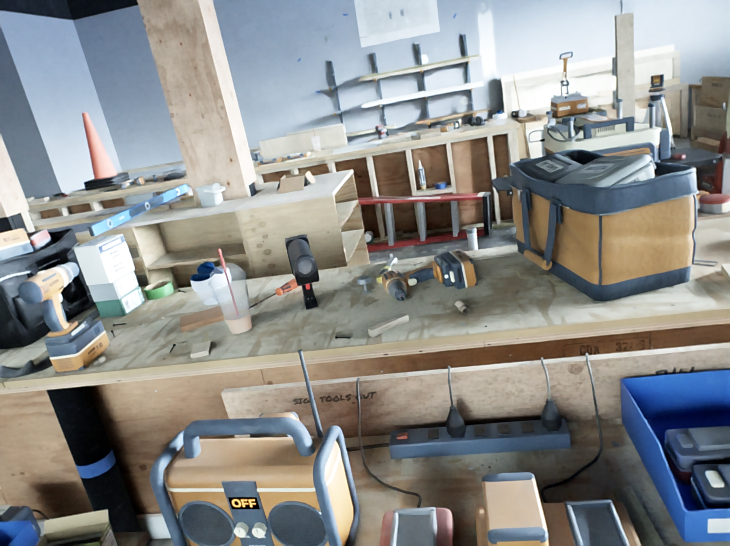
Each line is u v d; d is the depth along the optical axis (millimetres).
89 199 5645
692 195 1194
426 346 1250
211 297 1789
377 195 5293
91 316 1826
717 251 1408
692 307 1157
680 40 7909
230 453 907
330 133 5591
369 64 8566
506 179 2985
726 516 777
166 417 1936
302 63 8689
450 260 1486
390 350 1265
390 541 822
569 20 8000
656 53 7894
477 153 5121
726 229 1542
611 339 1619
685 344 1595
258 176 5356
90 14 8841
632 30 2889
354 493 946
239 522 886
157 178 5850
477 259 1679
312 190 3307
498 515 755
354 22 8380
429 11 8194
